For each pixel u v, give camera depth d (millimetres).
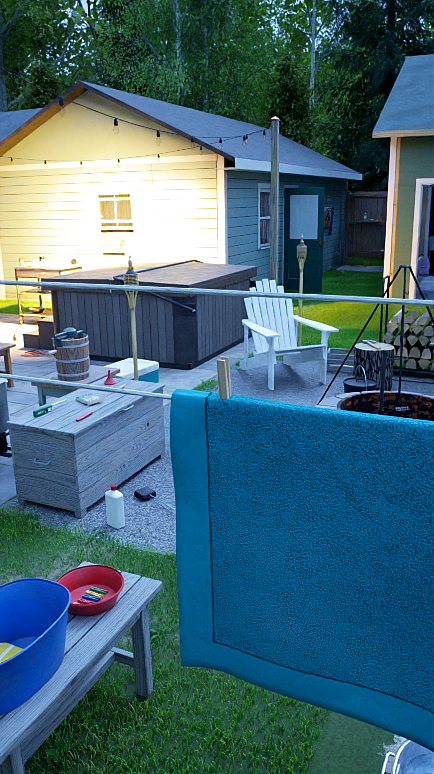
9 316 10537
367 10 18807
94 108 10354
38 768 2073
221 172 9731
